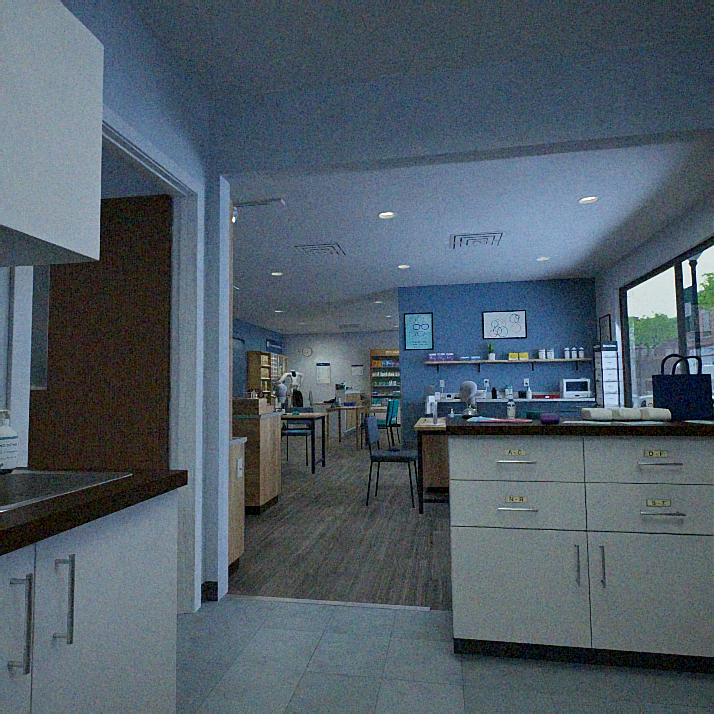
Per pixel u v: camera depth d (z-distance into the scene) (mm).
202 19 2128
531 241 5483
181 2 2037
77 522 883
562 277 7338
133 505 1083
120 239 2530
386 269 6696
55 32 1210
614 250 5897
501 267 6668
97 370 2503
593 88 2363
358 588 2674
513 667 1905
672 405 2112
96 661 958
